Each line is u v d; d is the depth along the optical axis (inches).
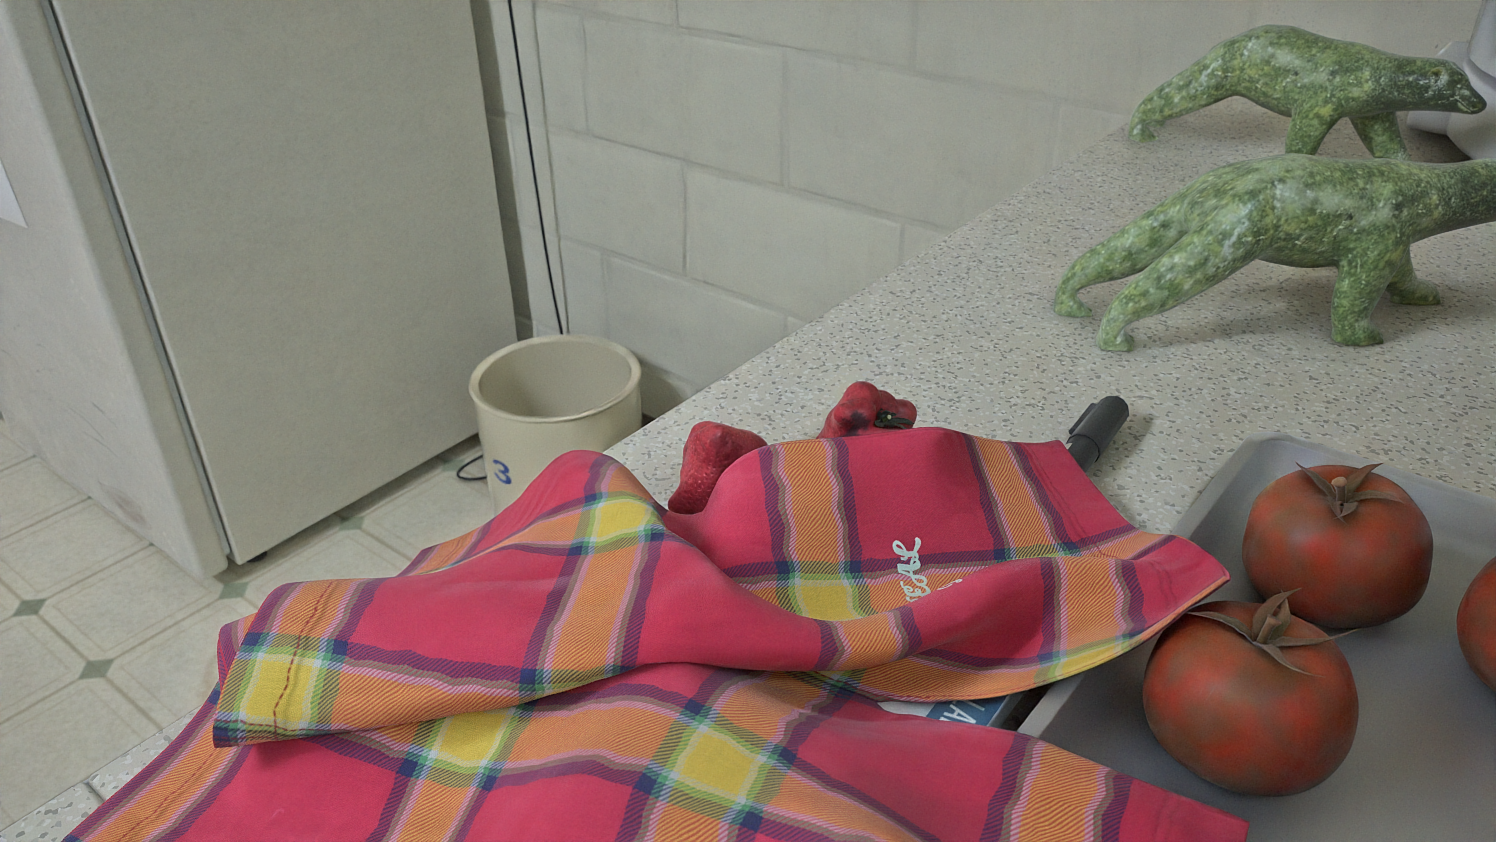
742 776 13.22
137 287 63.51
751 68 64.23
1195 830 13.34
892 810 13.47
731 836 12.52
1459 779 15.08
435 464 86.01
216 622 71.57
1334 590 16.61
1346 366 24.52
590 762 13.35
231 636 15.88
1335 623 17.01
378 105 71.17
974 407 23.44
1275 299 27.28
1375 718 16.00
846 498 18.09
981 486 19.11
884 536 18.15
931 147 59.04
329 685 14.64
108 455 73.29
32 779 61.30
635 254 77.28
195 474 69.58
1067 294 26.60
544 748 14.25
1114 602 16.61
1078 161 35.59
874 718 15.48
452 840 13.91
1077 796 13.81
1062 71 52.87
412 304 78.26
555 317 86.14
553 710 14.88
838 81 60.90
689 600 14.93
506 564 16.26
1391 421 22.65
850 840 12.33
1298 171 23.85
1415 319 26.27
